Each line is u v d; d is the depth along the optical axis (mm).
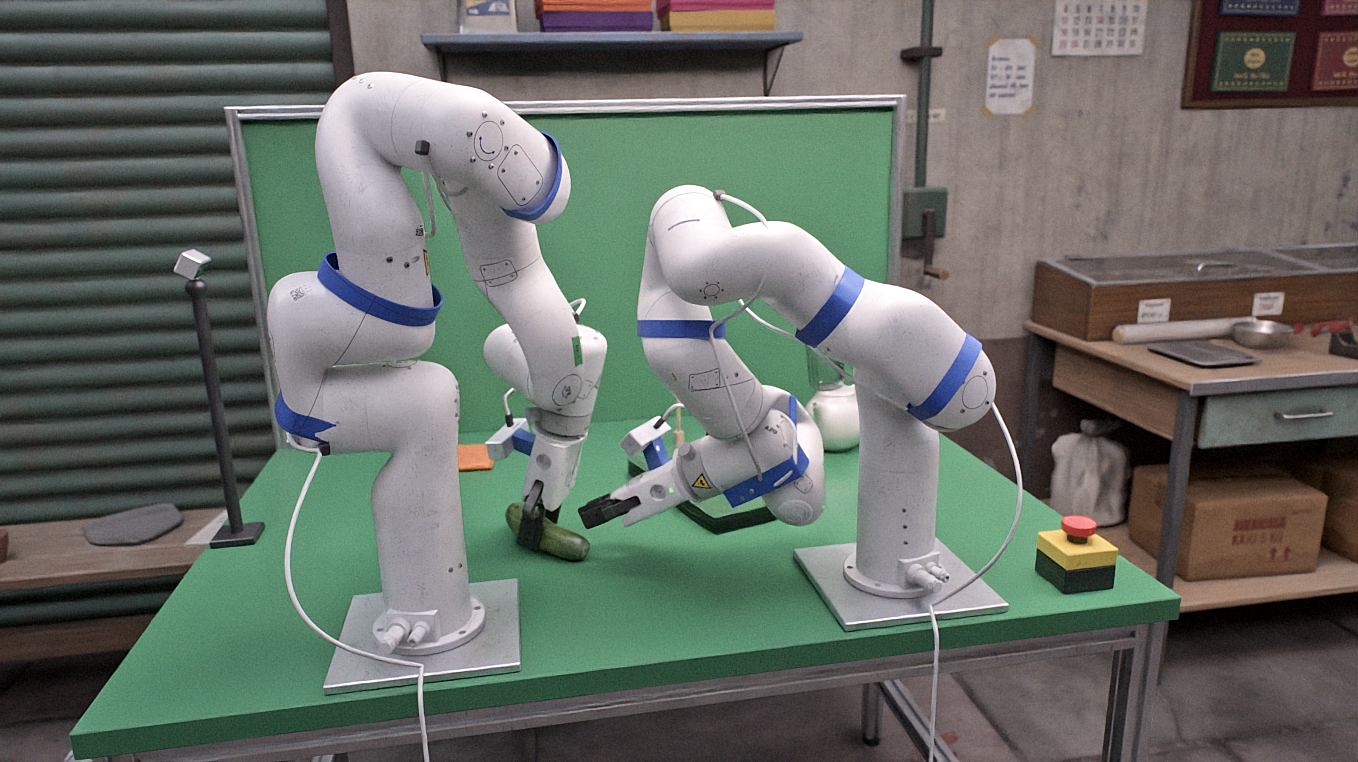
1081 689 2322
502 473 1582
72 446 2502
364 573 1228
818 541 1290
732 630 1066
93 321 2415
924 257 2532
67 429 2475
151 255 2400
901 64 2542
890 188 1834
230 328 2491
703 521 1346
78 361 2450
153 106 2307
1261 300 2550
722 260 892
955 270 2729
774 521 1360
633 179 1739
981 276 2748
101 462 2512
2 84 2241
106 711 942
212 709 941
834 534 1312
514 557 1264
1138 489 2572
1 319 2380
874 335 932
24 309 2393
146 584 2621
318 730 965
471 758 2118
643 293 1065
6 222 2333
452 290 1731
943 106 2592
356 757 2131
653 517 1385
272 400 1704
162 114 2317
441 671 978
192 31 2292
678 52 2434
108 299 2409
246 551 1303
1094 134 2691
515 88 2389
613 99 2437
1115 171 2733
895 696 1941
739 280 908
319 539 1337
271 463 1659
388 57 2318
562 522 1375
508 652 1011
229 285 2449
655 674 1010
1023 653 1107
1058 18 2577
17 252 2355
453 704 975
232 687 978
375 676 971
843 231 1842
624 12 2178
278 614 1127
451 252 1713
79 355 2432
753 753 2115
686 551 1270
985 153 2650
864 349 944
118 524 2290
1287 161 2820
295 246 1660
